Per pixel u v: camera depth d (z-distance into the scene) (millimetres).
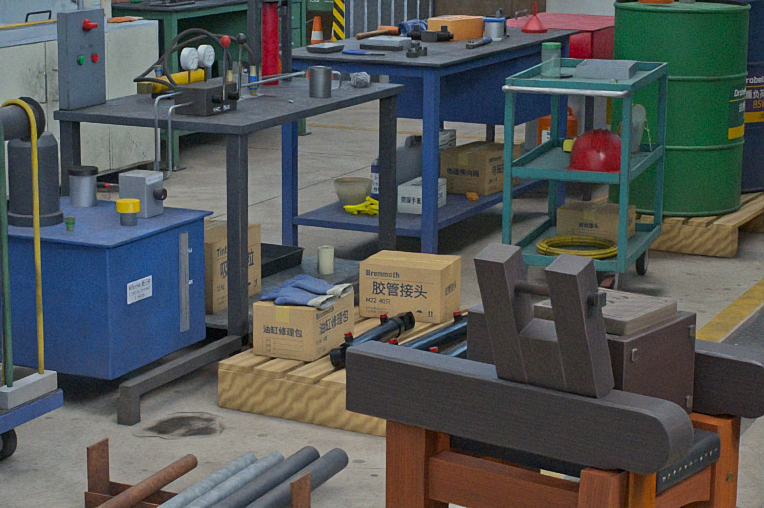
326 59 7165
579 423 3066
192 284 5692
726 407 3337
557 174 6613
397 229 7215
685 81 7612
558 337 3031
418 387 3262
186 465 4727
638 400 3040
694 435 3297
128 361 5402
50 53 8474
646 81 6744
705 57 7597
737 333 6392
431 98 7046
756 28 8148
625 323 3147
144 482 4562
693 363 3328
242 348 5857
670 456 2975
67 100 5961
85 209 5738
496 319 3096
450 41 7812
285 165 7380
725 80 7657
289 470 4642
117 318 5326
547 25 8831
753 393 3299
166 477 4635
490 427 3180
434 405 3247
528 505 3221
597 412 3041
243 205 5772
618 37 7786
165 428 5283
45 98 8418
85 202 5774
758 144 8280
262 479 4540
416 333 5847
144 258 5426
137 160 9234
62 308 5355
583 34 8637
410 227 7223
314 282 5673
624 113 6489
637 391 3169
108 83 8932
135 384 5301
